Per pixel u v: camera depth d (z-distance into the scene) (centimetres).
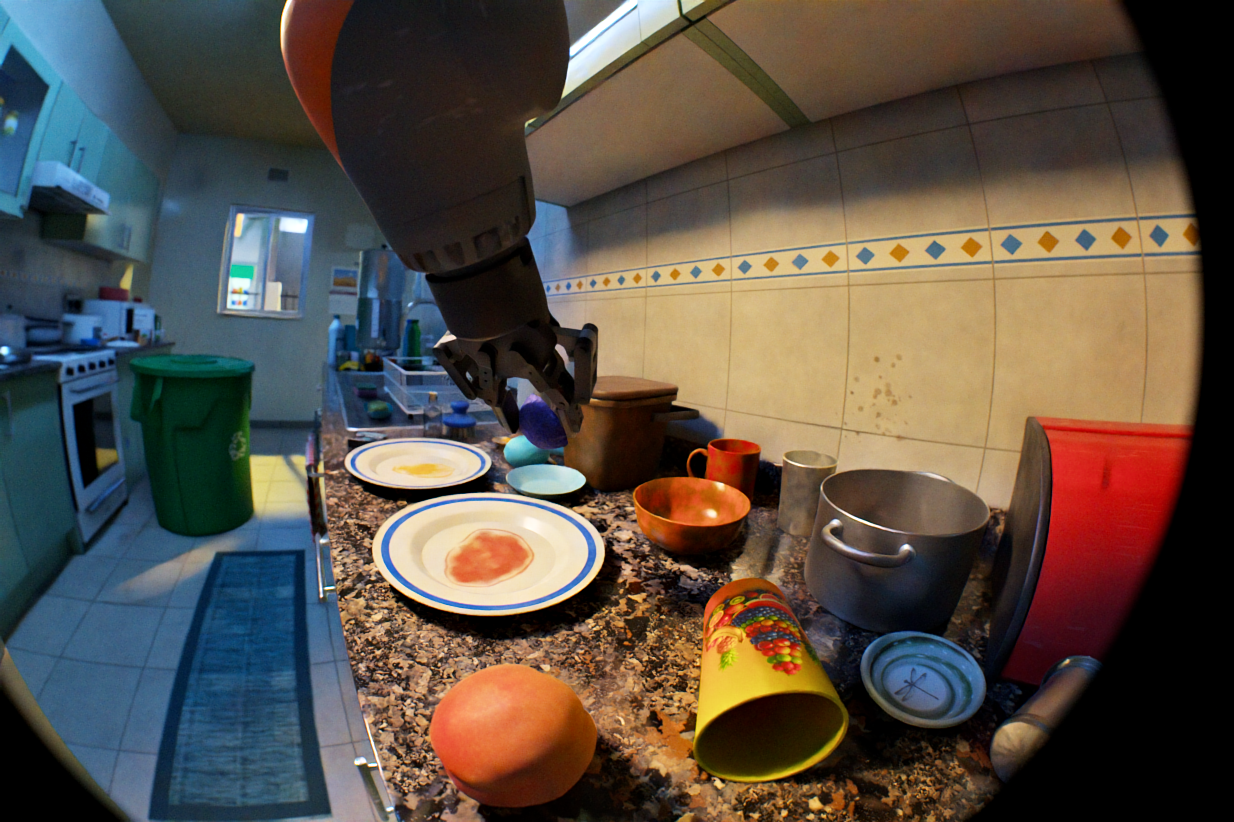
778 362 52.3
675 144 61.9
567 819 9.0
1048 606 7.4
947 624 15.4
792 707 13.2
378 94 14.7
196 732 39.1
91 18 87.4
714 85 43.4
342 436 71.2
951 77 26.7
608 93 48.7
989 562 19.8
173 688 48.0
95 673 35.8
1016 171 22.8
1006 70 20.7
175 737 34.2
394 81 14.3
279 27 165.5
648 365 75.5
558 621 26.0
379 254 168.6
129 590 74.1
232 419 149.2
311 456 79.8
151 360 133.5
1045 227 20.4
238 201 299.7
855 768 8.0
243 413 159.2
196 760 31.5
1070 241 17.8
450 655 21.2
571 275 99.8
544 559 35.3
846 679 14.8
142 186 173.7
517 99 16.2
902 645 14.7
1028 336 22.6
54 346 100.0
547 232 111.0
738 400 57.7
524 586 30.4
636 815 9.0
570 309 99.3
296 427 330.2
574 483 55.4
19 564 38.3
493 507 44.8
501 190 19.9
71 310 133.6
